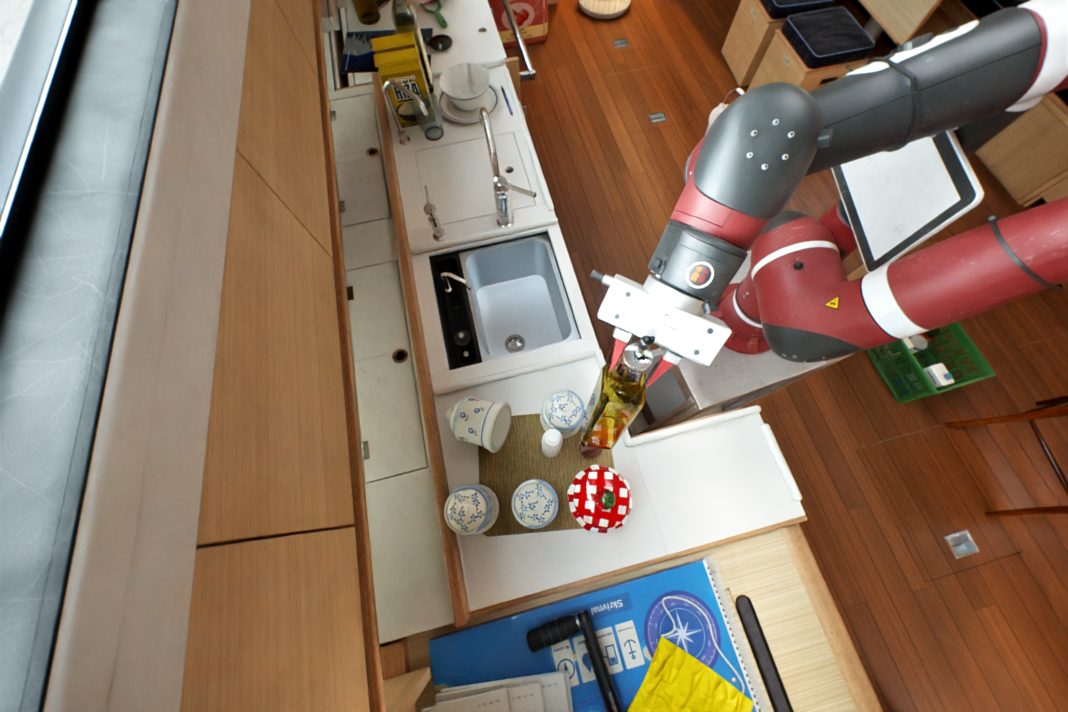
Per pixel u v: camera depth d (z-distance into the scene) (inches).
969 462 65.50
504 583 28.52
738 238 13.44
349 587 20.08
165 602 6.94
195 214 8.95
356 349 34.83
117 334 6.14
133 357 6.30
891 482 64.52
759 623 28.31
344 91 46.33
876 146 16.16
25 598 4.76
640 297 15.59
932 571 59.98
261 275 18.99
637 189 86.30
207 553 12.40
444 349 34.96
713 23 105.81
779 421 68.20
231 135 11.14
